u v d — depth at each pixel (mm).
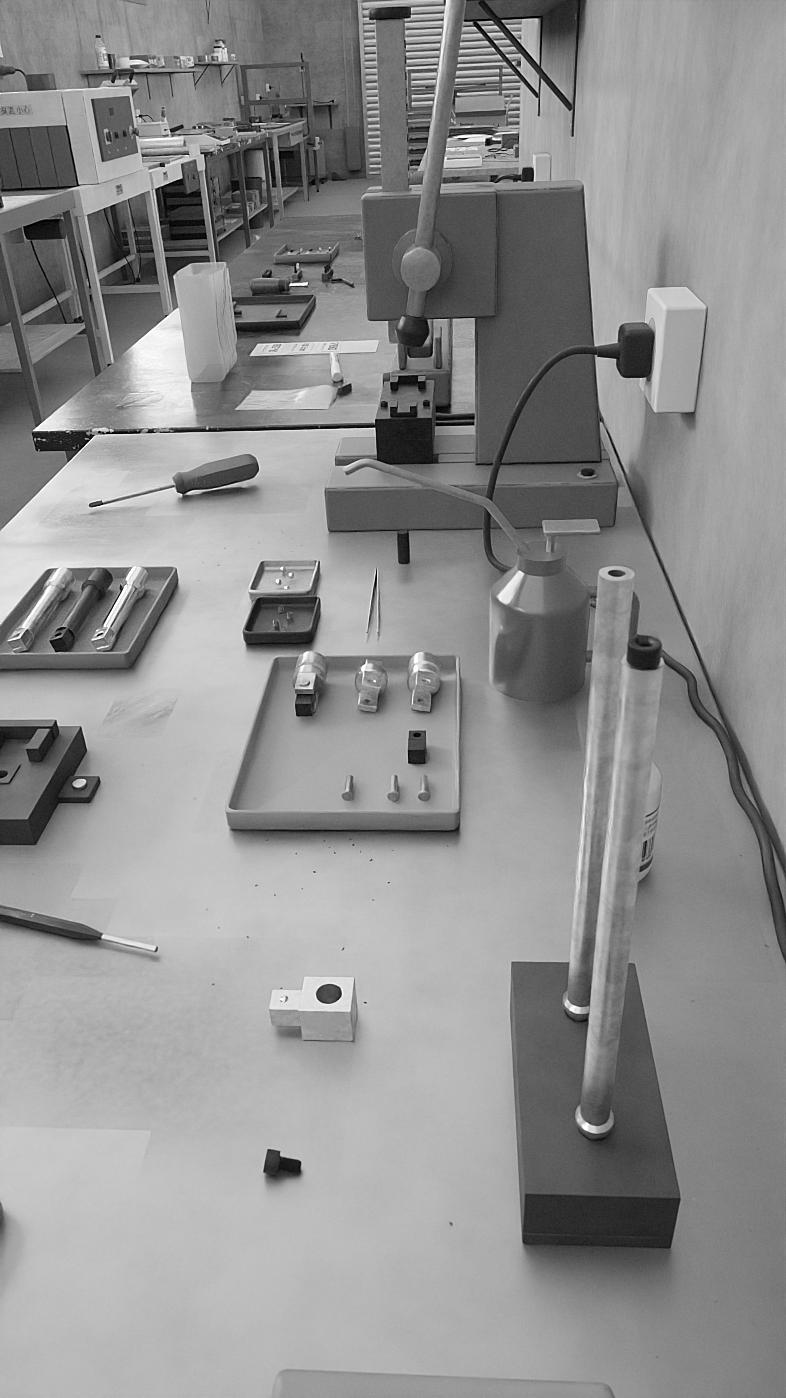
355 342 1777
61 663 819
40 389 4736
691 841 611
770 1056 478
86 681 806
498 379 1004
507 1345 375
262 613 889
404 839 624
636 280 1095
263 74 12716
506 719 733
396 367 1388
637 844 322
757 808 635
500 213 923
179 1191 432
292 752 704
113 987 531
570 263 942
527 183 942
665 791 653
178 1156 446
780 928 538
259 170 10715
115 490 1184
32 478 3657
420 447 1057
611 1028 369
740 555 691
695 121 817
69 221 4523
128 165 5155
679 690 757
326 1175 436
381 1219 418
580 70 1595
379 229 922
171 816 653
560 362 992
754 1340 372
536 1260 401
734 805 637
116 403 1507
